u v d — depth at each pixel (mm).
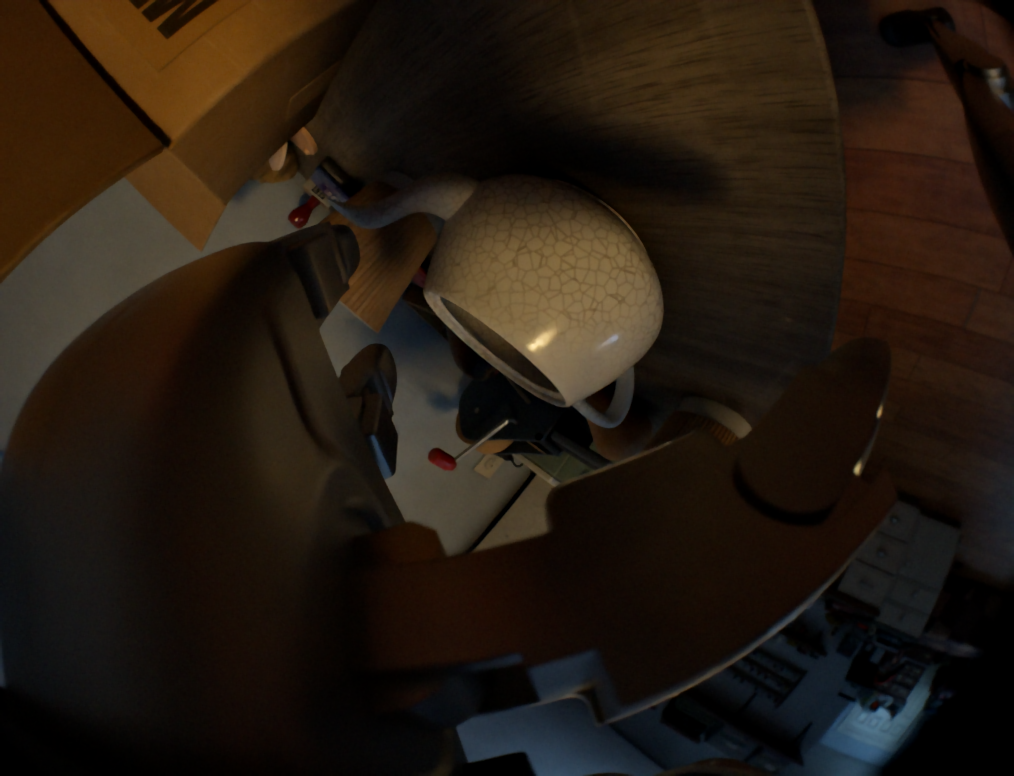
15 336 297
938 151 214
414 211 170
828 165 61
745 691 924
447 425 777
